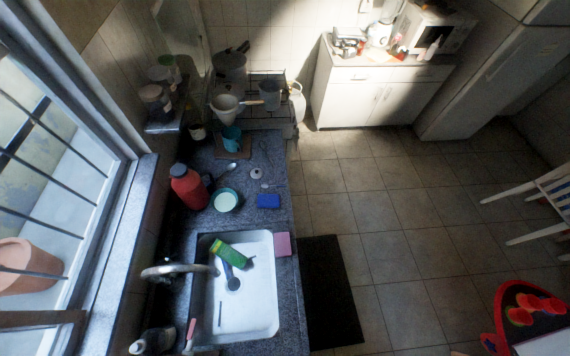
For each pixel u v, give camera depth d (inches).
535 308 46.71
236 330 35.59
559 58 65.11
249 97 56.67
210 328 35.57
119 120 27.18
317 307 60.54
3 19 16.52
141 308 28.00
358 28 71.60
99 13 23.20
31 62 18.86
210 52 79.61
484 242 73.14
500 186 85.73
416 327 59.33
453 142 97.41
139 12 31.37
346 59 68.06
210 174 35.83
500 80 70.15
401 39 71.73
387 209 78.06
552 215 79.86
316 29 76.26
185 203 36.44
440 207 79.49
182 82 35.99
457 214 78.28
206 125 49.87
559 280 67.68
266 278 39.95
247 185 42.20
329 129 98.18
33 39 17.83
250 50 80.36
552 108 90.89
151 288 29.72
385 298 62.77
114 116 26.59
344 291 62.96
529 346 43.67
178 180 31.19
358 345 56.63
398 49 68.11
